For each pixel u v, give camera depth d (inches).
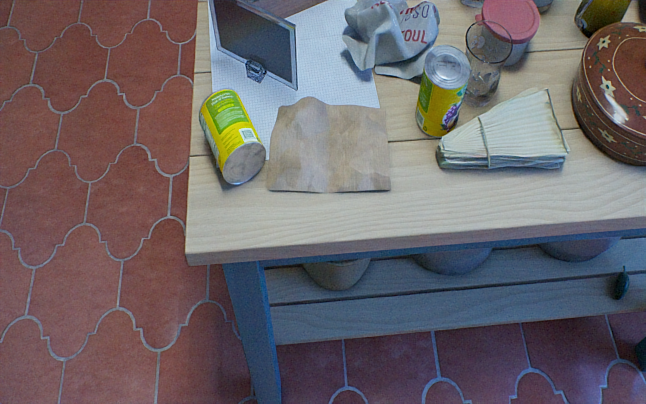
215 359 65.31
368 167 36.19
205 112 35.46
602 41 37.99
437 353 66.18
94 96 82.03
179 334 66.68
